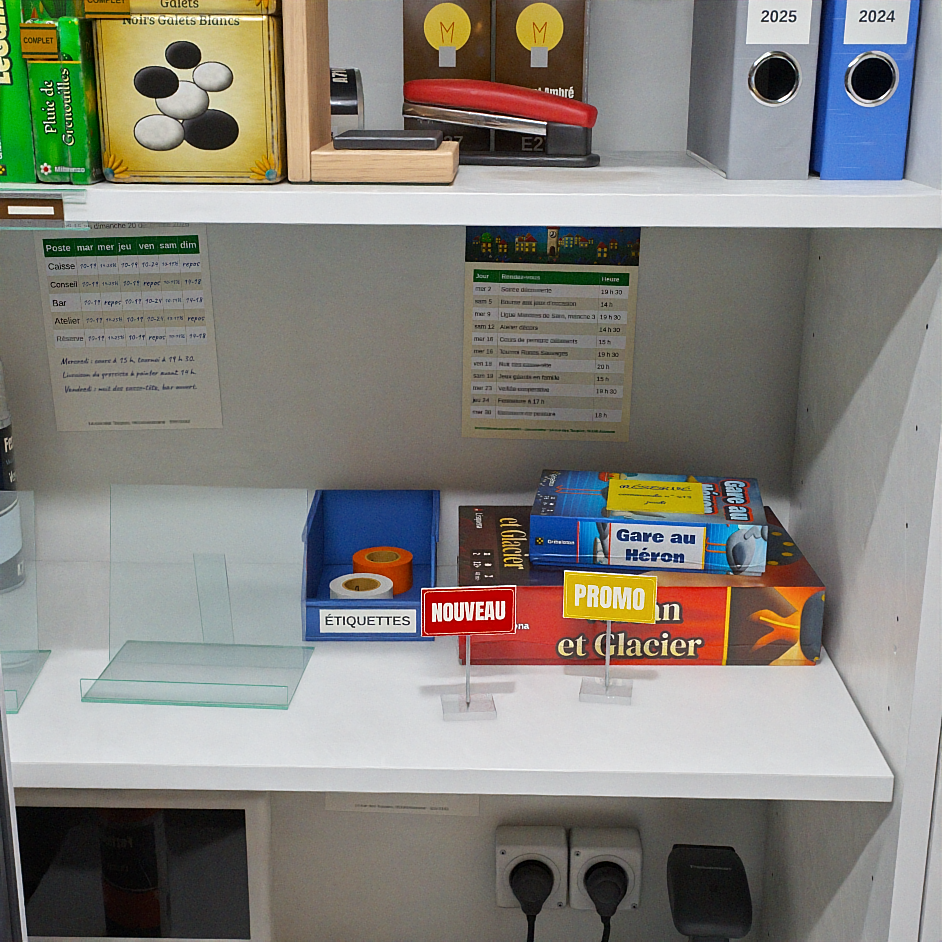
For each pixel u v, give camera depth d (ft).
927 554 2.766
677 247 3.868
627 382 3.978
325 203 2.636
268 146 2.708
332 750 3.047
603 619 3.266
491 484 4.078
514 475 4.069
